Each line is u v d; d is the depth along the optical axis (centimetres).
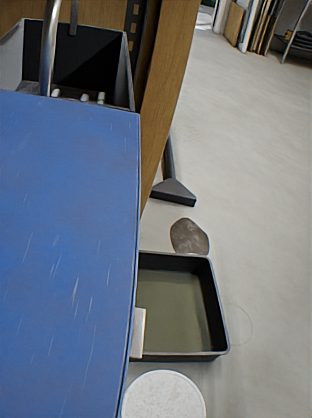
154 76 80.2
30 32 63.2
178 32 71.7
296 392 71.4
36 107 30.8
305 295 93.6
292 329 84.8
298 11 299.4
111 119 29.7
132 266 18.2
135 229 20.2
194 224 119.3
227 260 106.6
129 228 20.3
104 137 27.5
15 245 19.2
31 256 18.7
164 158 149.5
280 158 155.4
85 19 80.2
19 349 14.7
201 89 211.8
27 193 22.4
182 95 201.3
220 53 283.9
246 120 184.1
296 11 300.1
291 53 326.8
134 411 59.3
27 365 14.2
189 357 77.8
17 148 26.0
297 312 89.1
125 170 24.4
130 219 20.8
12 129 28.0
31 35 63.5
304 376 74.2
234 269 103.6
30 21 61.8
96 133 27.9
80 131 28.0
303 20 302.7
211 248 110.9
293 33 270.1
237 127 176.3
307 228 117.2
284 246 110.3
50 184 23.1
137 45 65.5
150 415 58.3
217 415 68.9
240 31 300.6
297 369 75.7
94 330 15.4
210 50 286.5
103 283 17.4
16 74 64.5
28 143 26.5
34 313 16.1
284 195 132.8
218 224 119.5
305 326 85.2
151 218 121.7
